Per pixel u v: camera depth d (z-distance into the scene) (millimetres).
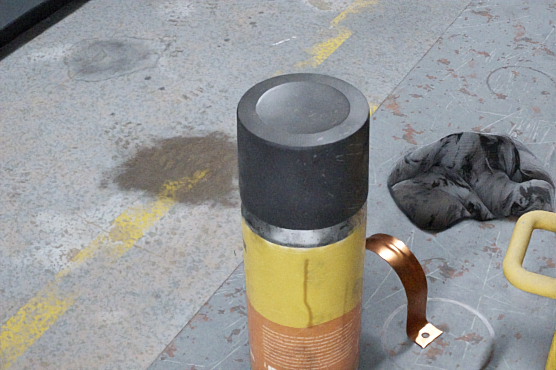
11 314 1317
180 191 1534
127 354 1255
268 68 1834
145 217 1483
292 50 1887
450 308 599
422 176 693
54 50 1922
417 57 1856
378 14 2004
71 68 1860
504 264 540
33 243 1440
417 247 647
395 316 595
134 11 2048
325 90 442
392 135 753
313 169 414
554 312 592
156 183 1552
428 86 811
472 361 562
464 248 644
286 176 418
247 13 2021
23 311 1321
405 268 562
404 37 1921
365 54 1868
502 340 575
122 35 1961
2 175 1582
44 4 2021
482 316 592
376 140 748
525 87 807
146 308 1324
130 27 1988
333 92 441
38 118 1719
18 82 1826
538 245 644
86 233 1456
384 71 1815
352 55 1866
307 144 407
